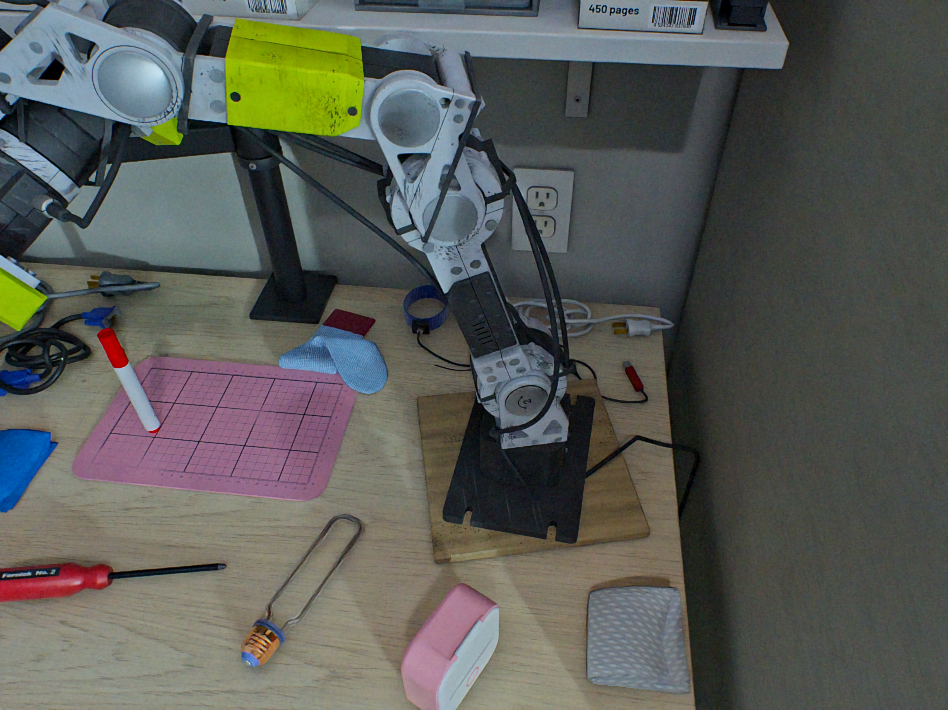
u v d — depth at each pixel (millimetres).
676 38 474
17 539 690
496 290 546
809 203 495
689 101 762
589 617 617
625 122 786
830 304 443
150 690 587
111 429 784
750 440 589
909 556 327
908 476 334
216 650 611
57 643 616
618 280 934
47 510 713
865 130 412
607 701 578
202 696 583
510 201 872
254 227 946
